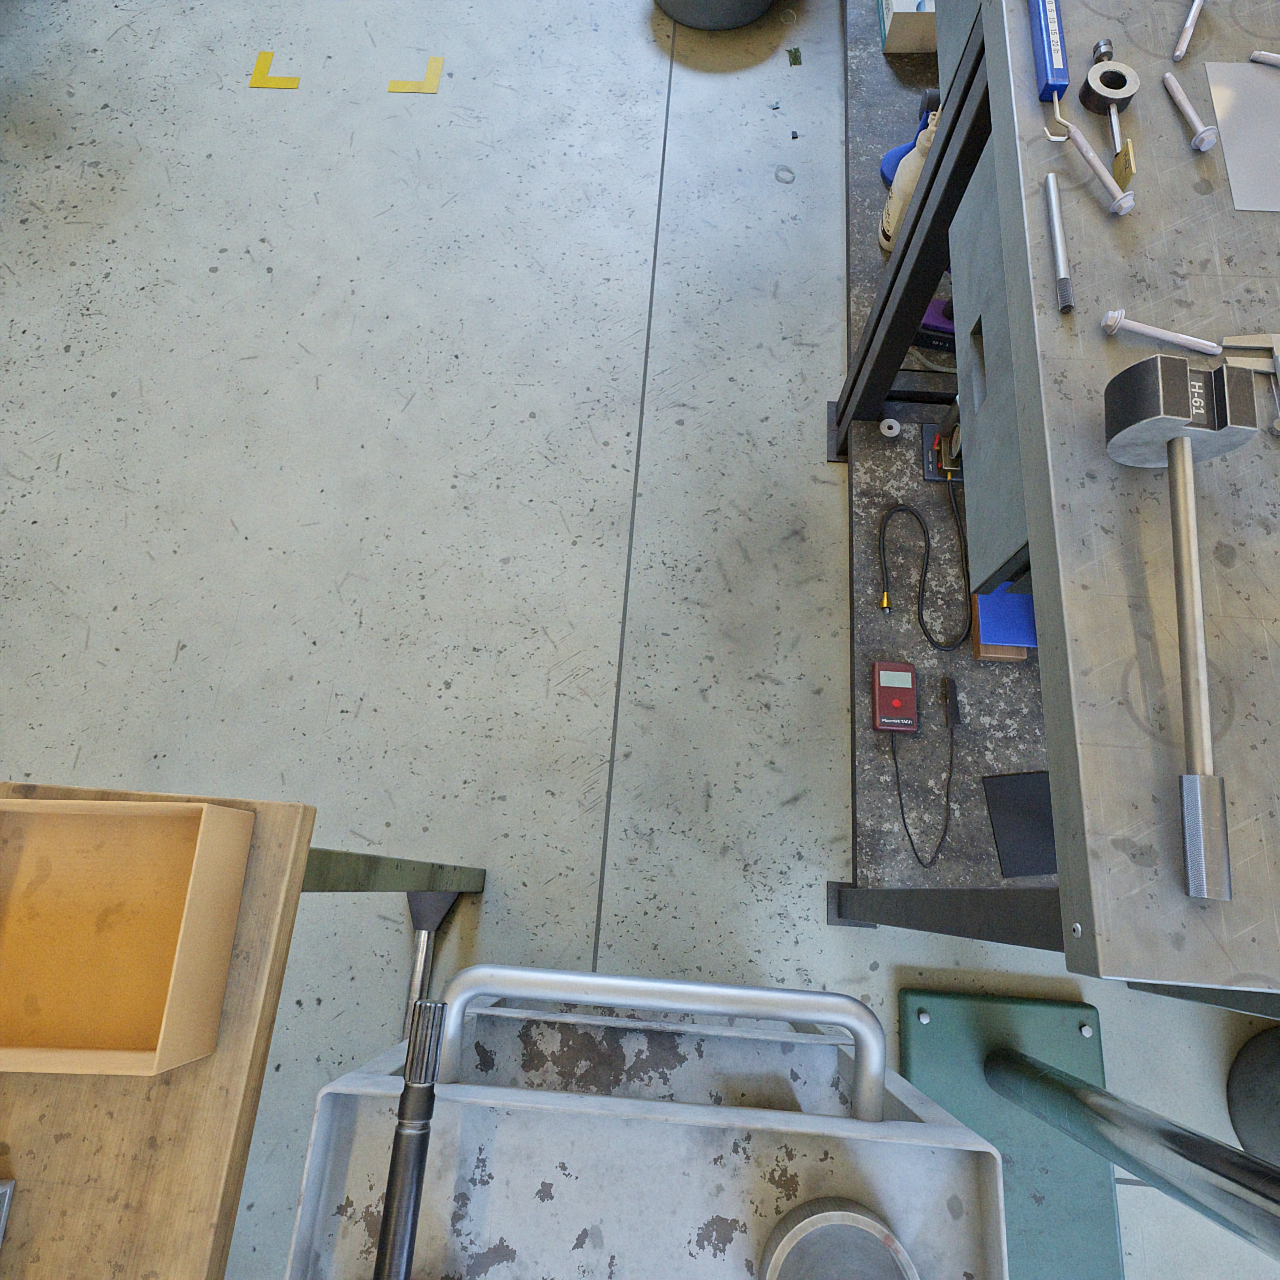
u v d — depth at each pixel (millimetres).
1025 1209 1196
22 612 1590
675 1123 539
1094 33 788
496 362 1755
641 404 1711
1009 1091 1164
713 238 1851
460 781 1464
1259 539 612
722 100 1989
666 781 1455
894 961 1350
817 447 1669
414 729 1497
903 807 1295
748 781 1452
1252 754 560
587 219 1878
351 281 1835
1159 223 711
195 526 1643
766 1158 532
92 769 1486
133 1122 547
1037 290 691
